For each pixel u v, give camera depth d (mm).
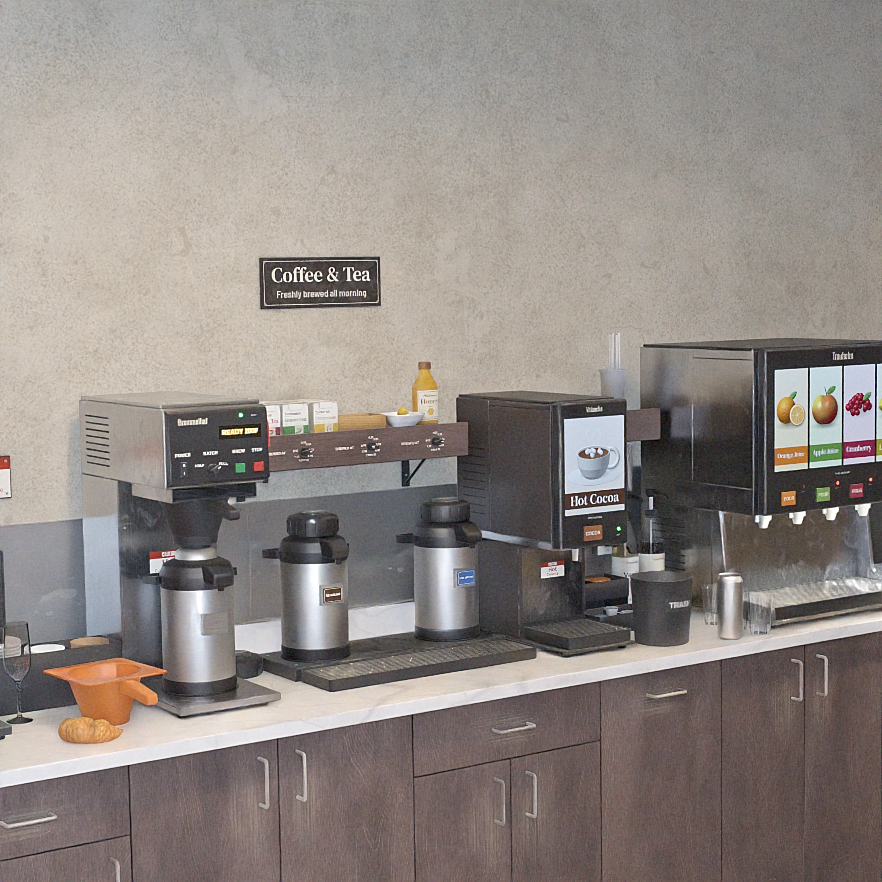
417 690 4197
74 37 4278
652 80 5279
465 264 4951
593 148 5173
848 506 5282
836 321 5772
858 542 5303
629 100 5236
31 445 4285
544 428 4521
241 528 4615
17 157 4219
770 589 5117
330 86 4676
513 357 5063
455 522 4587
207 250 4510
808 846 4894
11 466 4261
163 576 4061
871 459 5027
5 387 4240
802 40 5606
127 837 3753
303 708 4040
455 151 4908
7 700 4015
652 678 4538
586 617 4830
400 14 4780
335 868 4046
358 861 4079
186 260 4480
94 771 3702
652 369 5148
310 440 4468
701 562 5031
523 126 5030
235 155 4536
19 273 4241
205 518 4045
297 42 4613
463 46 4899
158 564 4209
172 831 3811
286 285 4635
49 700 4071
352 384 4773
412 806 4153
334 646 4376
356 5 4703
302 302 4665
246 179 4558
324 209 4690
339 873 4053
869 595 5030
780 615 4841
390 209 4803
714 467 4962
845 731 4946
